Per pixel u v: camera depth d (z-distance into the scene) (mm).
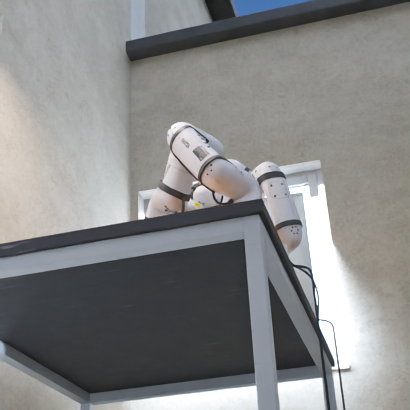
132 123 3848
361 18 3781
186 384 2404
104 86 3538
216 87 3815
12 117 2526
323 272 3274
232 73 3831
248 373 2364
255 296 1351
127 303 1796
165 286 1716
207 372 2333
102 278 1659
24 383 2297
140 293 1746
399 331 3006
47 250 1518
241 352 2172
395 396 2894
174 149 1908
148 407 3128
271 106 3673
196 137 1869
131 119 3862
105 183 3322
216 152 1821
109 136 3485
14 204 2433
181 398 3110
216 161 1790
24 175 2541
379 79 3584
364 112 3521
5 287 1677
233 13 7022
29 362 2113
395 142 3405
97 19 3606
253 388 3051
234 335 2038
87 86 3307
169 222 1459
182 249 1549
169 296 1770
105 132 3439
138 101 3905
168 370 2294
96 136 3311
